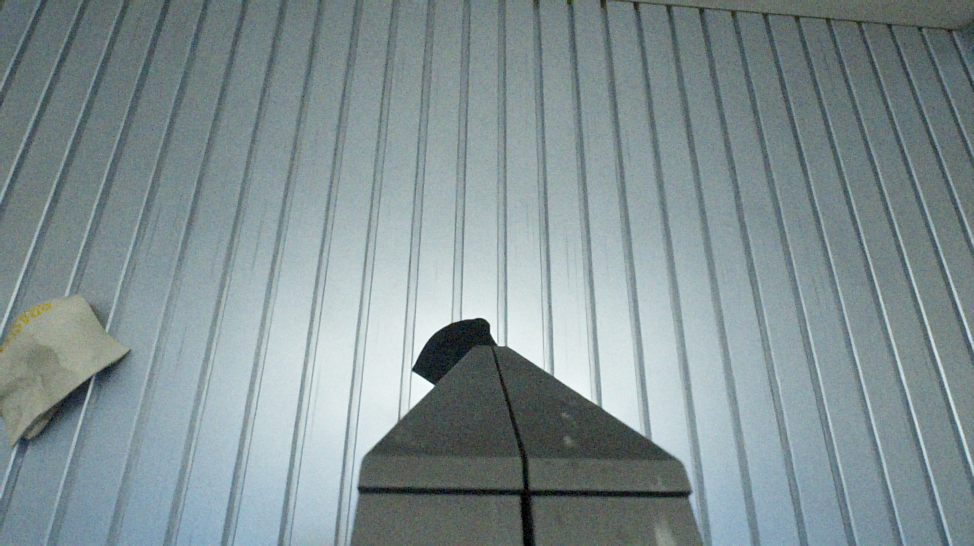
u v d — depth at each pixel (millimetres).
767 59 705
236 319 512
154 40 636
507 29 684
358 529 73
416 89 635
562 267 564
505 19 691
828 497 498
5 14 623
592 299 558
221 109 614
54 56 607
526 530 82
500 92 659
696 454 509
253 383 498
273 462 467
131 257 530
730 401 537
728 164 649
